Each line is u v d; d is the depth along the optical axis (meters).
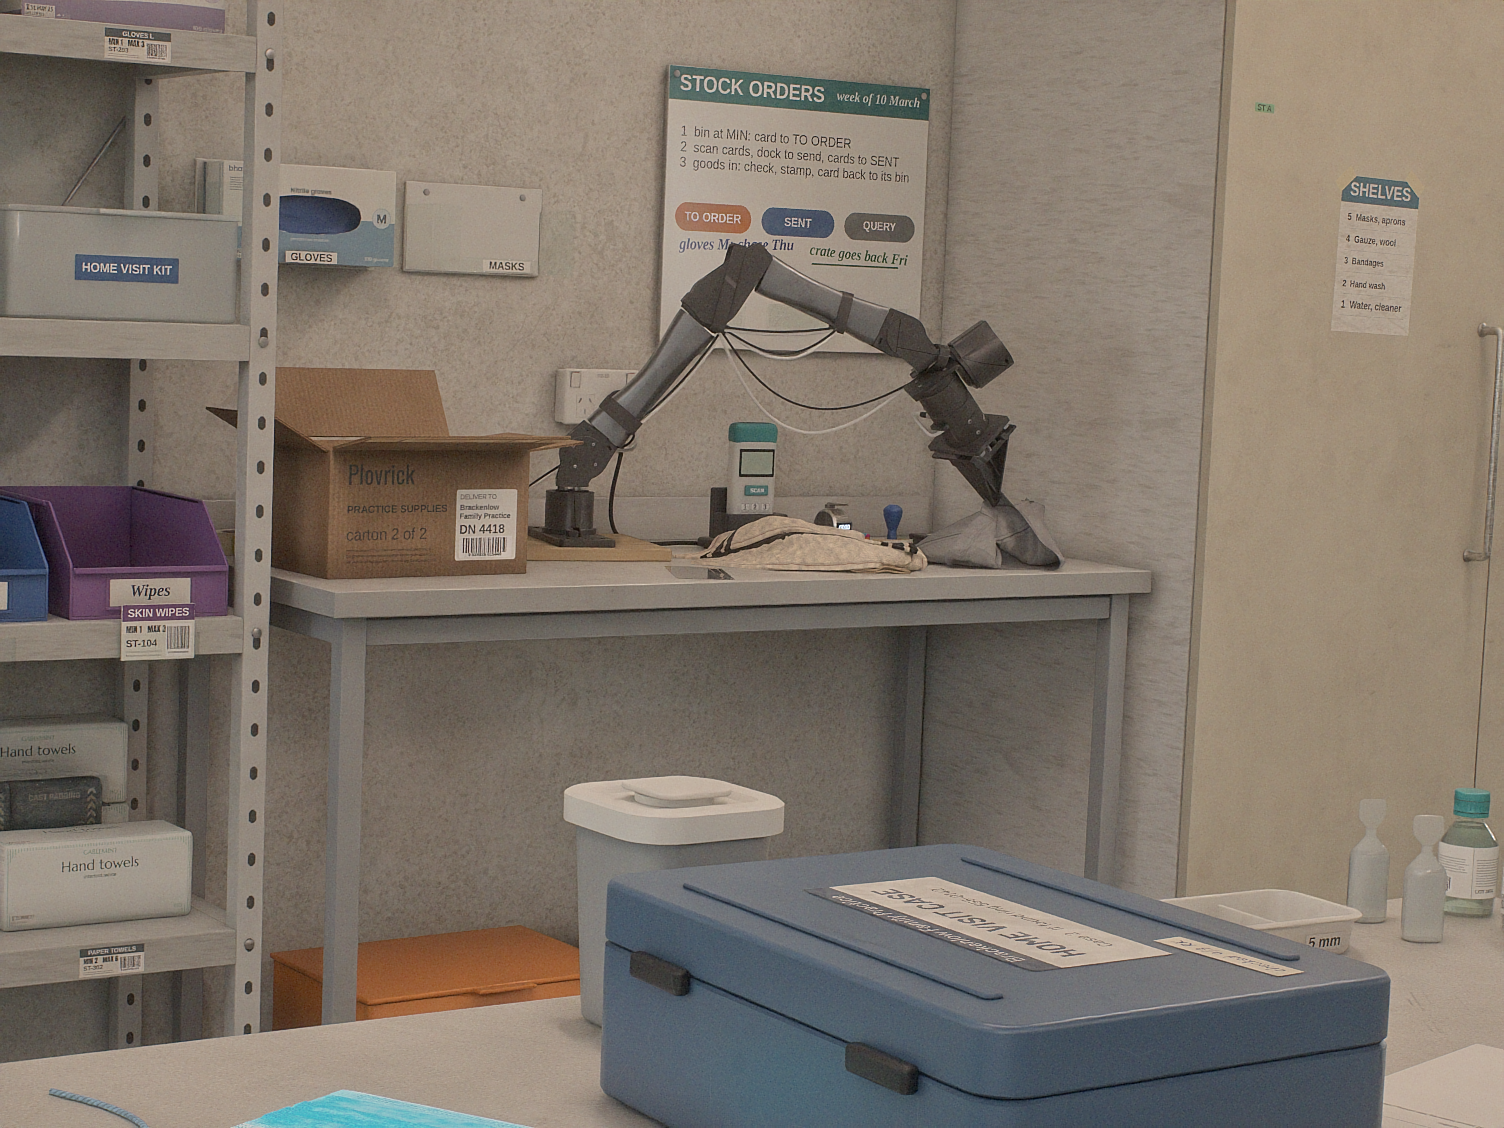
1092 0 3.883
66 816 3.284
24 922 3.157
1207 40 3.691
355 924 3.193
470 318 3.755
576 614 3.315
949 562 3.702
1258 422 3.745
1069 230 3.934
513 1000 3.400
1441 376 3.926
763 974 1.404
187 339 3.102
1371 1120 1.385
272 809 3.670
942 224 4.168
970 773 4.148
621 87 3.845
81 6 3.030
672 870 1.565
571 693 3.901
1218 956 1.407
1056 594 3.685
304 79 3.589
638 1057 1.508
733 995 1.431
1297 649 3.828
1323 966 1.396
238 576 3.183
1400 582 3.924
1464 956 1.986
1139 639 3.827
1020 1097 1.260
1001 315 4.065
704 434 3.977
